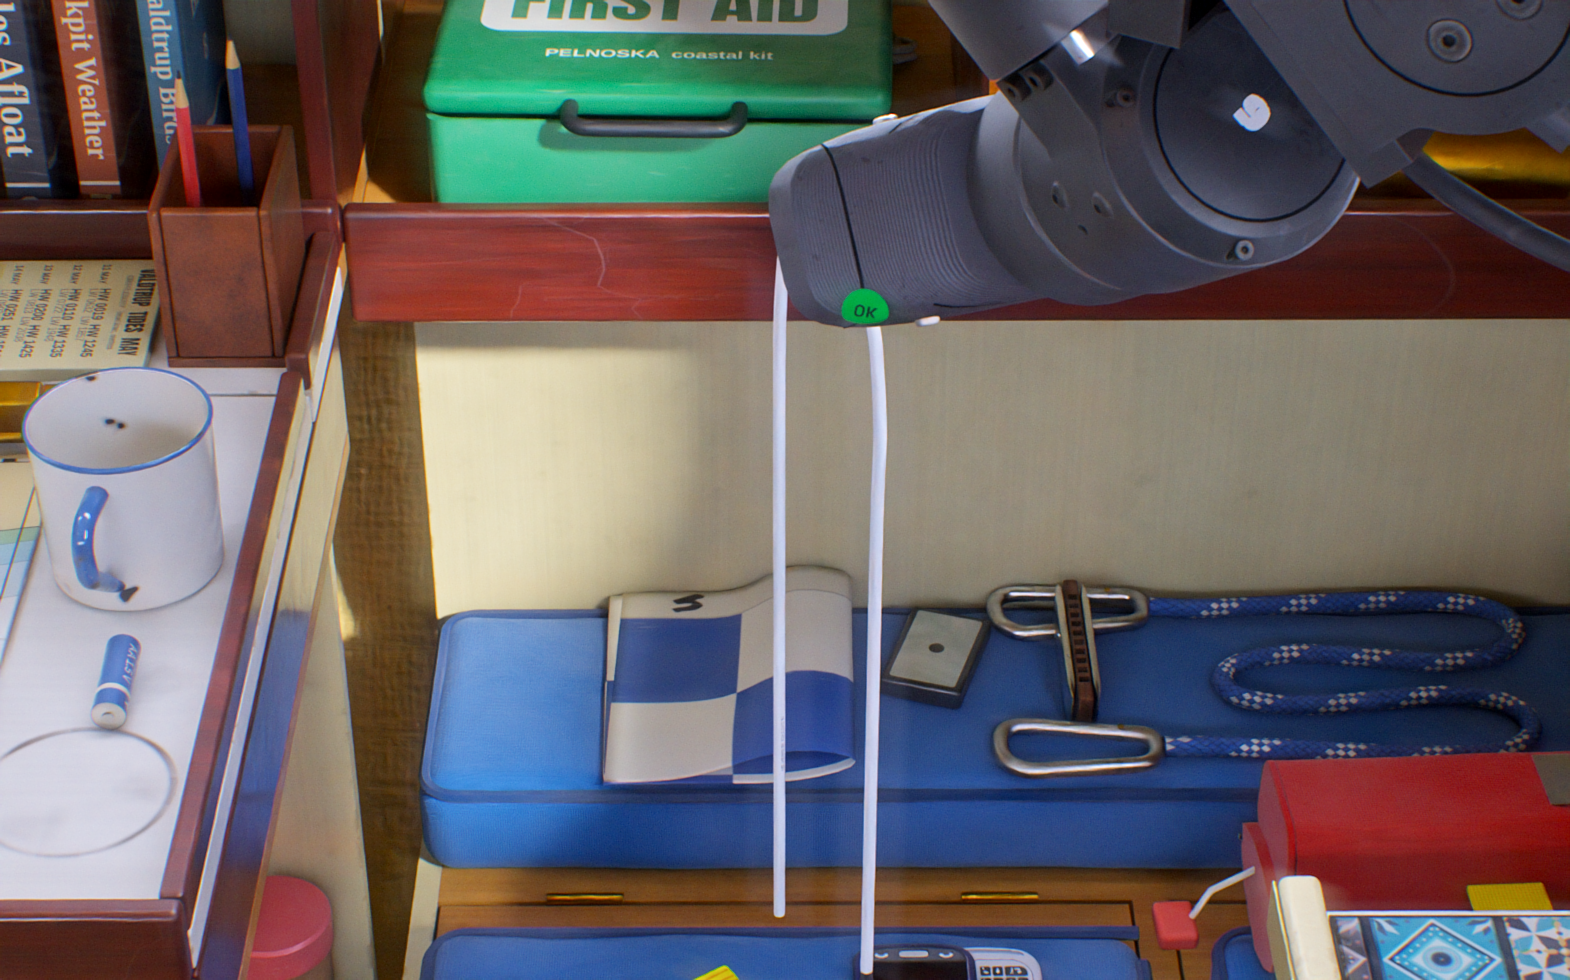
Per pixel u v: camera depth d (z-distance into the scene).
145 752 1.309
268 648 1.402
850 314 0.690
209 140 1.574
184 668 1.356
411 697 2.053
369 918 1.750
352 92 1.688
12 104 1.602
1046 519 1.879
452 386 1.822
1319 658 1.843
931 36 1.896
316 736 1.664
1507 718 1.813
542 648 1.869
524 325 1.797
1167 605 1.879
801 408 1.831
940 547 1.891
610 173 1.667
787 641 1.829
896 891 1.797
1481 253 1.658
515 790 1.768
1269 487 1.866
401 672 2.053
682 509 1.874
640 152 1.659
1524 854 1.588
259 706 1.376
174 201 1.541
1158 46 0.603
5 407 1.468
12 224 1.620
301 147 1.741
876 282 0.686
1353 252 1.657
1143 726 1.787
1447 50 0.554
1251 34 0.584
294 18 1.565
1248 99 0.608
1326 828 1.582
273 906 1.687
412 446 2.035
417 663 2.052
